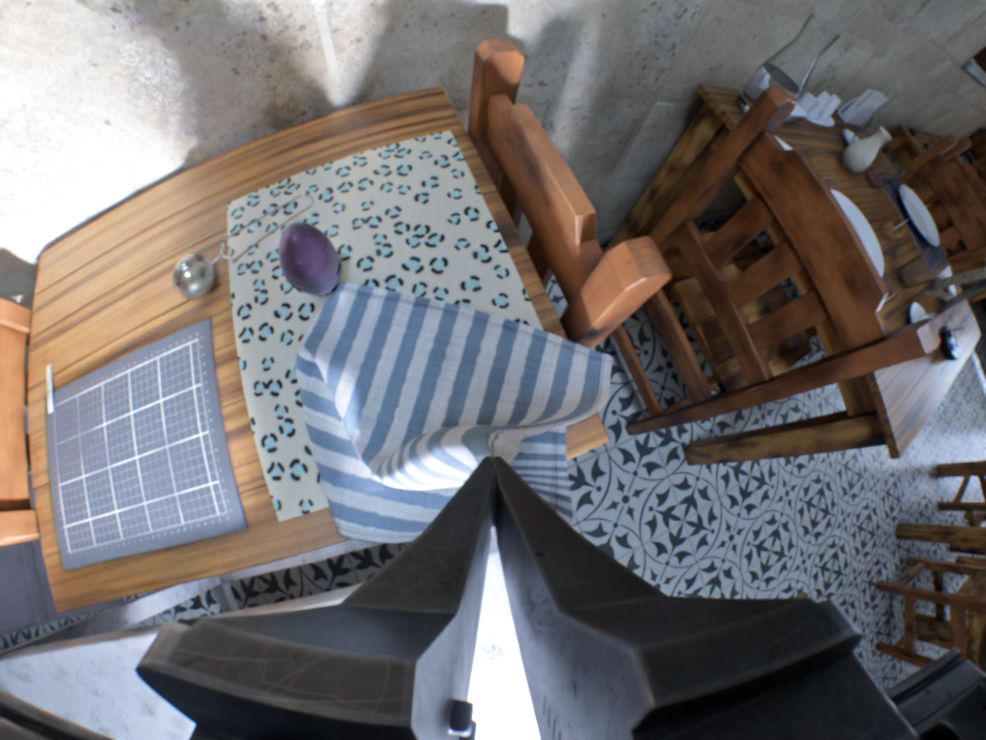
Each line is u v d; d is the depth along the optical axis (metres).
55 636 0.255
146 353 0.305
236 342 0.327
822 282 0.401
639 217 0.986
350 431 0.316
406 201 0.388
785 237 0.581
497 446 0.101
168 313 0.322
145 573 0.253
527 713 0.256
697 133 0.659
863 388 0.502
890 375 0.459
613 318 0.331
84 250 0.319
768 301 0.821
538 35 0.420
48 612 0.625
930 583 1.184
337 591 0.301
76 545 0.237
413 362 0.345
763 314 0.807
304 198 0.375
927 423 1.430
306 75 0.356
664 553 1.079
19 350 0.268
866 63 0.544
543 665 0.052
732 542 1.113
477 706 0.253
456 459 0.138
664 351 1.243
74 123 0.225
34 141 0.208
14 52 0.139
